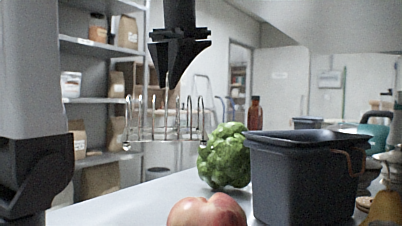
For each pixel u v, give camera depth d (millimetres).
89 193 2254
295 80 5045
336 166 467
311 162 432
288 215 432
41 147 313
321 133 592
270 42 5572
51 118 321
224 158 621
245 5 566
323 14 609
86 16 2519
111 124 2431
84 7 2414
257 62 5402
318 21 662
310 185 441
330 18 636
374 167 616
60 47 2160
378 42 866
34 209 302
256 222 486
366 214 535
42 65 319
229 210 333
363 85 4768
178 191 637
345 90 4909
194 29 514
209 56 4195
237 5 4697
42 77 319
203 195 615
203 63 4074
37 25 313
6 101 303
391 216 313
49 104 323
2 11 298
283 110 5164
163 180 719
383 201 321
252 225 474
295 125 1443
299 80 5010
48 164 311
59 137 328
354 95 4839
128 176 3007
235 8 4789
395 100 956
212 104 4325
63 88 2053
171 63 504
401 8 557
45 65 321
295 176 422
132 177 3054
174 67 507
